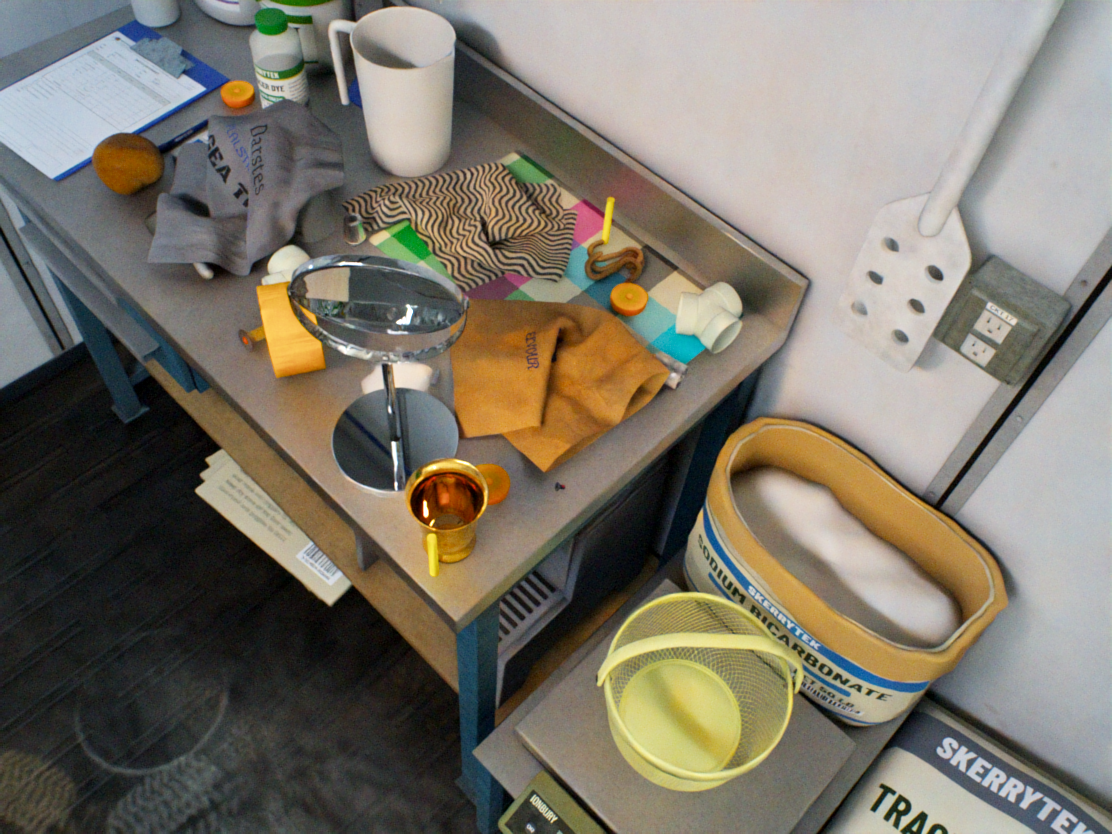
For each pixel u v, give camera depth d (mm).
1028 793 1385
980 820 1370
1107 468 1141
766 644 1169
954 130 1037
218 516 2096
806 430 1426
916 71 1030
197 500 2114
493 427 1220
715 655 1442
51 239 1509
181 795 1773
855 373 1348
